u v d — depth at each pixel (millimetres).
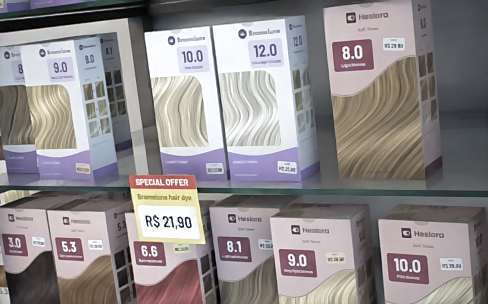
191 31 845
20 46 964
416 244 773
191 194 850
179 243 910
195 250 903
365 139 788
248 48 815
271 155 828
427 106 773
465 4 1122
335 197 1279
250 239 898
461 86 1148
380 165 786
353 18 769
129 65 1432
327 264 821
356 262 813
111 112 1122
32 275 1033
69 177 970
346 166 804
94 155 954
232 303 926
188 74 858
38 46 951
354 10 767
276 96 811
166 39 862
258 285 905
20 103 1027
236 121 840
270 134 824
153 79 881
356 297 814
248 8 1284
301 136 819
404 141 769
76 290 997
